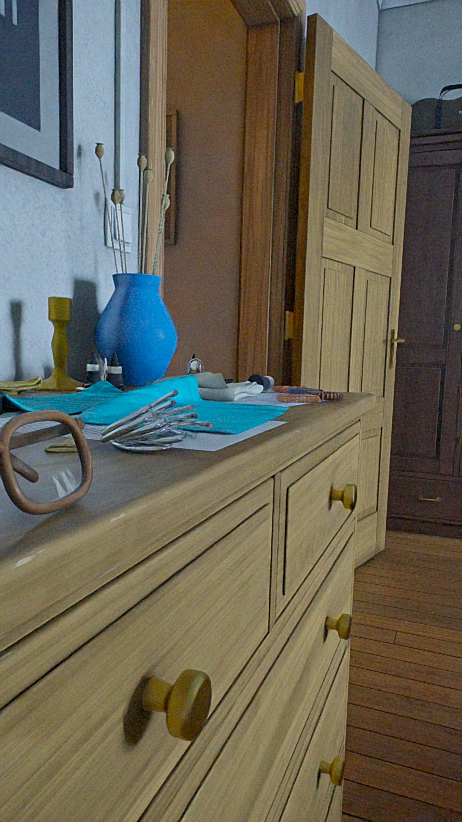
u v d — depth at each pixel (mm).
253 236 2087
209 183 2222
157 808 335
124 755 289
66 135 903
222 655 409
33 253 881
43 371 920
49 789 234
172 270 2309
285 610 577
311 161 1997
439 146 2951
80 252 987
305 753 707
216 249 2236
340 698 923
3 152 783
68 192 948
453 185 2946
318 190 2053
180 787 367
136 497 266
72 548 212
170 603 326
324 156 2065
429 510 3127
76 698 247
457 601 2330
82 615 252
